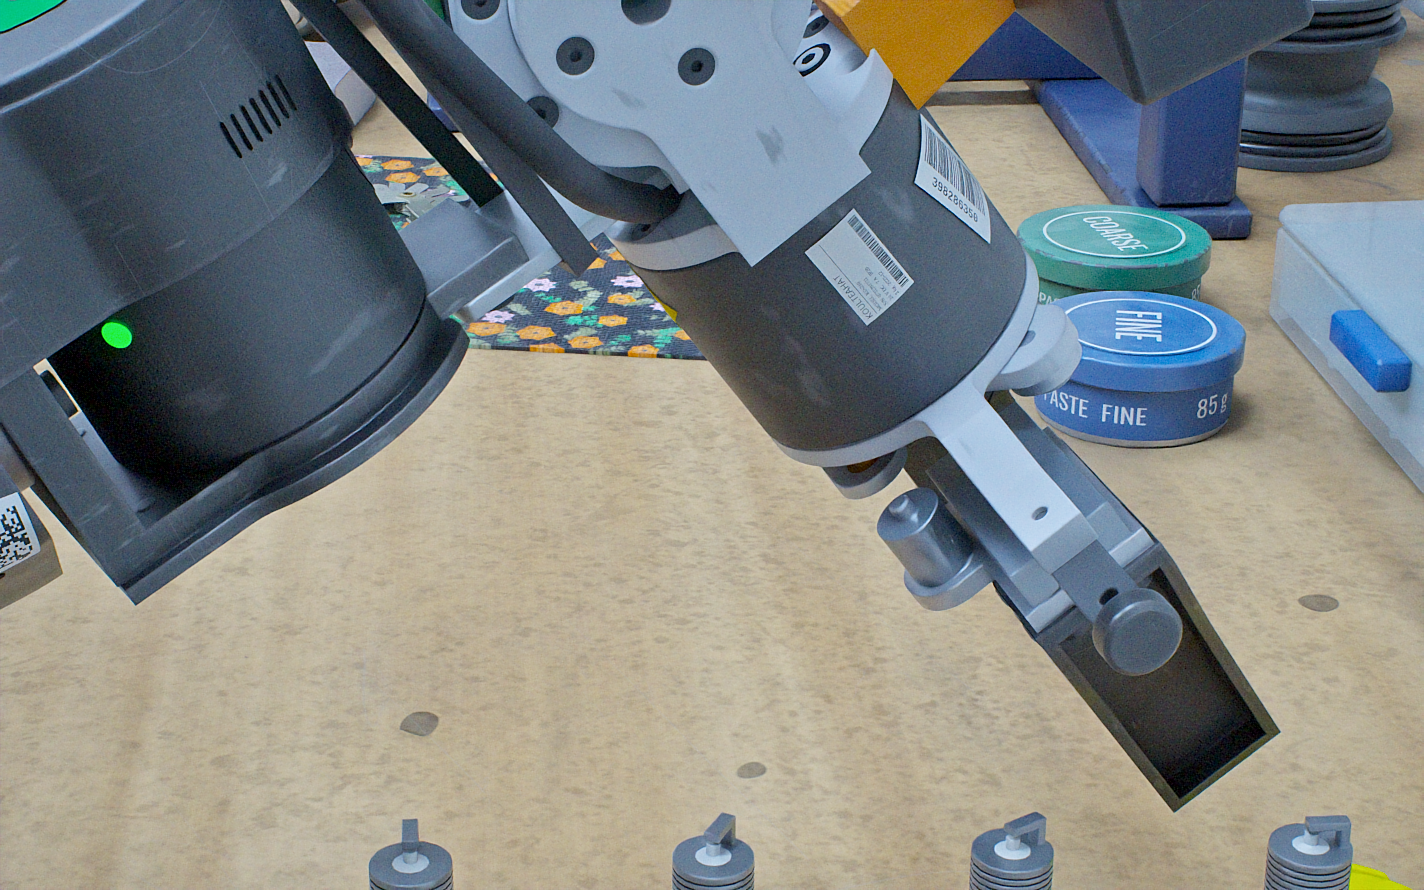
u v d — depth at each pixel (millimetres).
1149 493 795
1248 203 1050
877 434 449
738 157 409
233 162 371
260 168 374
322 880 597
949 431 437
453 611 719
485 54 396
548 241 418
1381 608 726
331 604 722
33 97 357
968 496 450
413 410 398
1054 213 945
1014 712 671
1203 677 496
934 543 446
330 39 427
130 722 662
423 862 436
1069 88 1157
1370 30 1073
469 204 1036
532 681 683
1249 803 632
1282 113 1082
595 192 404
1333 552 759
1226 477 806
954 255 439
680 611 720
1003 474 431
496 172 404
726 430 836
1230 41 392
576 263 422
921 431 447
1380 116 1095
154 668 688
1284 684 686
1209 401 826
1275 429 841
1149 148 1007
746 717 667
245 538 760
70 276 369
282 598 725
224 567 743
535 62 393
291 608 720
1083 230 927
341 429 396
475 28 394
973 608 724
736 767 644
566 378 875
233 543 757
